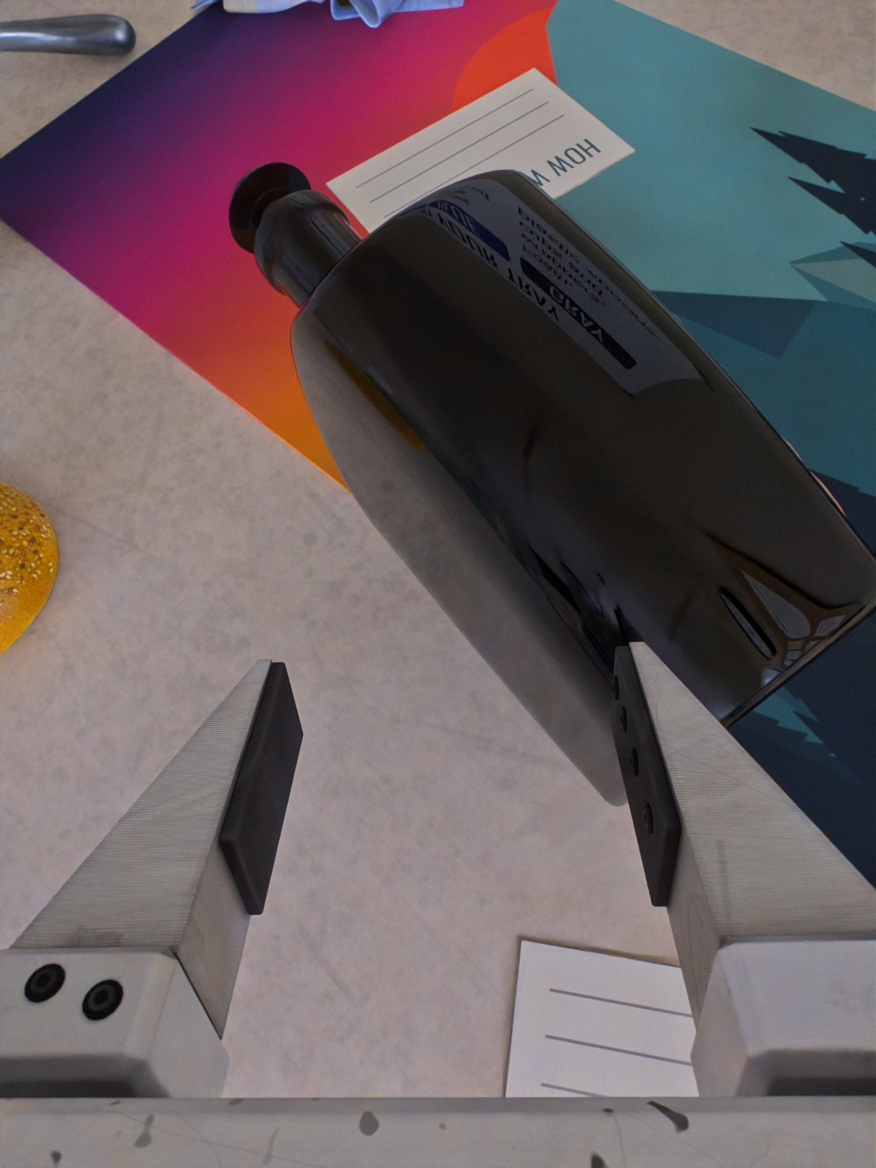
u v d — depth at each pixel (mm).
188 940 78
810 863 77
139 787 252
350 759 249
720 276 307
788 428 278
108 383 319
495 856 234
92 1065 65
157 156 366
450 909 229
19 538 264
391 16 390
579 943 223
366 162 349
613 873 229
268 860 100
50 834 249
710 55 357
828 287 300
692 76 353
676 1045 209
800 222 314
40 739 262
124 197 357
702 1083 77
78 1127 52
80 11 422
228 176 356
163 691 264
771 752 235
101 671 269
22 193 365
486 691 254
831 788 229
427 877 233
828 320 294
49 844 248
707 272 308
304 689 260
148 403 313
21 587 262
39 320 336
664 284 308
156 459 302
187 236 343
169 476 298
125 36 389
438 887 232
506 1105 51
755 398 284
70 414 315
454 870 233
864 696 239
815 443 274
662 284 308
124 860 85
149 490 297
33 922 79
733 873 77
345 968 226
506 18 381
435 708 253
